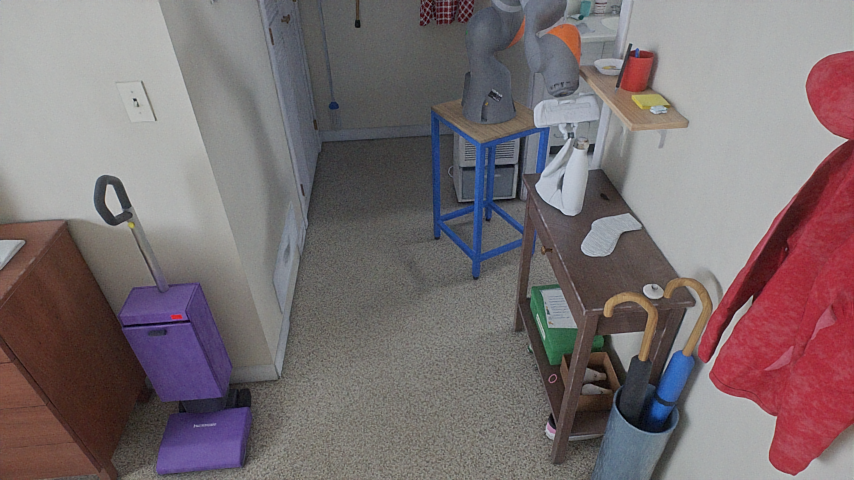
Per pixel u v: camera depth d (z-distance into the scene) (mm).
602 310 1324
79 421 1594
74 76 1344
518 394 2042
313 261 2732
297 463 1833
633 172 1646
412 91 3684
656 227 1524
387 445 1881
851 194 756
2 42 1280
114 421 1780
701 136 1268
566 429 1680
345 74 3569
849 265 759
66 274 1582
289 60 2858
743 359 976
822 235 807
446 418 1964
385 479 1780
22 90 1354
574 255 1495
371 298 2497
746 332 959
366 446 1879
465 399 2029
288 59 2831
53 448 1579
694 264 1338
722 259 1220
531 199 1766
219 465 1792
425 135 3891
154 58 1334
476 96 2214
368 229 2949
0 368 1353
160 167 1519
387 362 2184
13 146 1443
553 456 1793
